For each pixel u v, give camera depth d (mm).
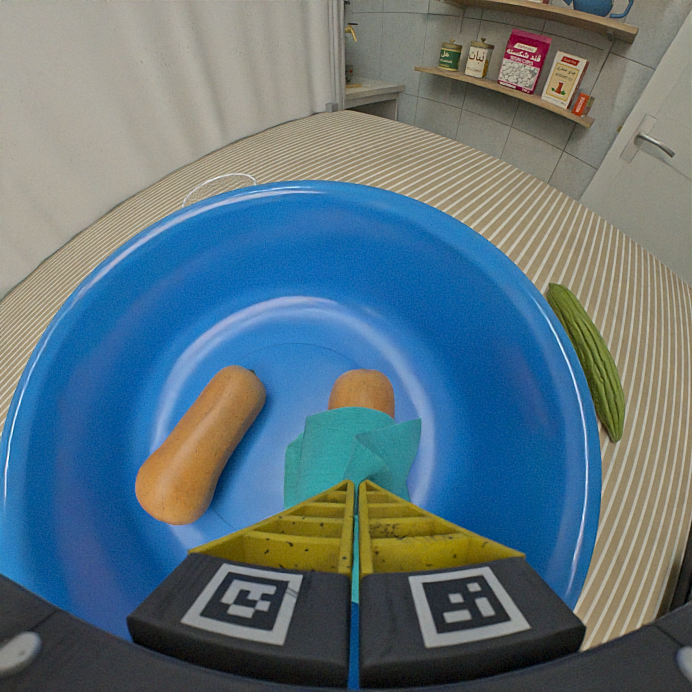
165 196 420
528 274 305
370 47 945
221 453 169
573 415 105
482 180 427
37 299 305
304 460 171
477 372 185
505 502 127
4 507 73
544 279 302
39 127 229
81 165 324
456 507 168
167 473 143
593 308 281
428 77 921
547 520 93
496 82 714
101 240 367
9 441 91
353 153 468
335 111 639
